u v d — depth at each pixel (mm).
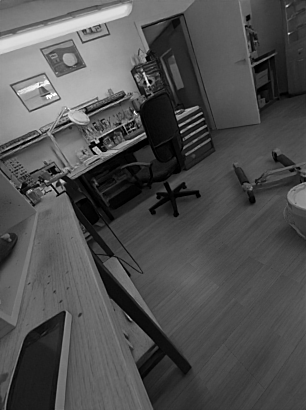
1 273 405
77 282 291
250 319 861
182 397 740
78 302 254
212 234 1418
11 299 306
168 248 1492
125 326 818
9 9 1996
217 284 1069
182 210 1865
